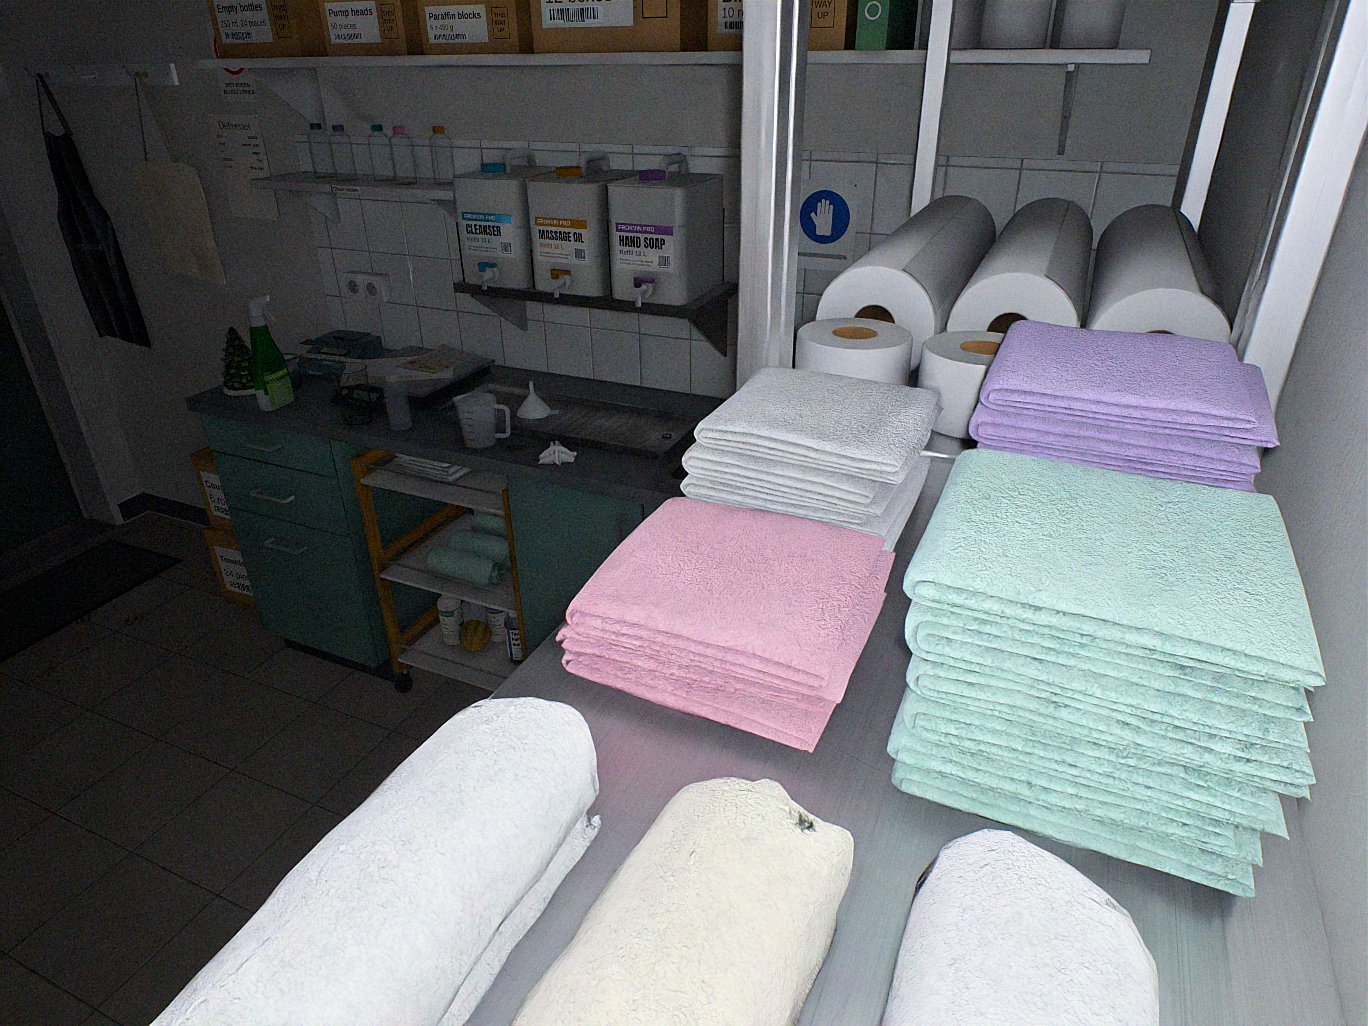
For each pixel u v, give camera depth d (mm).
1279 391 581
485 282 2076
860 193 1921
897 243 937
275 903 281
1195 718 317
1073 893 276
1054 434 480
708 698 439
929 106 1253
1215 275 979
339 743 2430
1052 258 877
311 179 2360
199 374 3158
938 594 342
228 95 2538
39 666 2747
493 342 2525
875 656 497
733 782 320
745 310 715
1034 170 1761
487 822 313
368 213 2508
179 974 1818
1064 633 336
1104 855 373
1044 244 931
